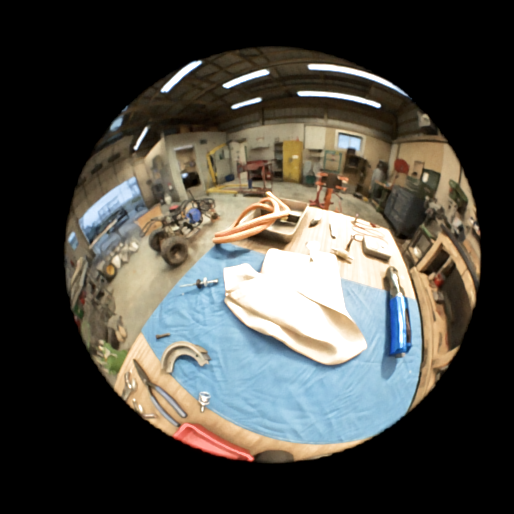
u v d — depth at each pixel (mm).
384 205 2301
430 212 811
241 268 259
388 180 2501
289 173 3982
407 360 84
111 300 766
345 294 217
